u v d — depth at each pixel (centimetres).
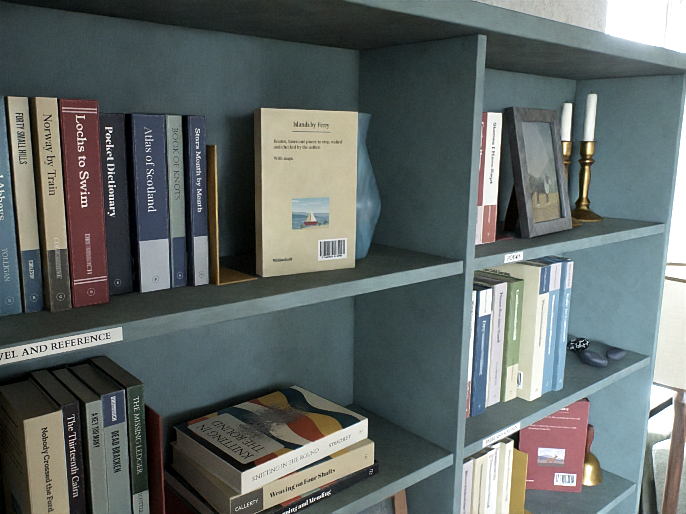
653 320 128.8
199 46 77.5
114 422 64.8
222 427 78.7
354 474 79.7
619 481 135.9
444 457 87.5
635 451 134.9
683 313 129.5
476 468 104.3
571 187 139.3
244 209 85.3
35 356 49.3
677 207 223.5
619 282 133.4
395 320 94.9
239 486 69.5
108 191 60.8
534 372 106.1
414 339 92.3
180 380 82.8
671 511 146.4
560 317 108.8
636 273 130.4
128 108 72.9
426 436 92.6
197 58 77.6
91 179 57.2
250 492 69.9
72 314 55.9
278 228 71.6
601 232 111.0
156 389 80.7
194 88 77.9
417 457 87.3
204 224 66.5
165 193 63.8
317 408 84.7
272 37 83.2
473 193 82.1
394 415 97.4
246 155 84.3
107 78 70.8
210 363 85.5
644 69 113.8
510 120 101.3
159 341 80.0
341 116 73.4
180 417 83.7
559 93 132.0
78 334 51.3
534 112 105.9
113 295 62.7
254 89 83.5
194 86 77.9
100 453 63.3
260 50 83.2
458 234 83.8
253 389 91.0
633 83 126.6
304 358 96.5
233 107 81.9
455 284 85.2
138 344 78.2
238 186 84.2
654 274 127.6
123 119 60.7
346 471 78.9
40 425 58.8
